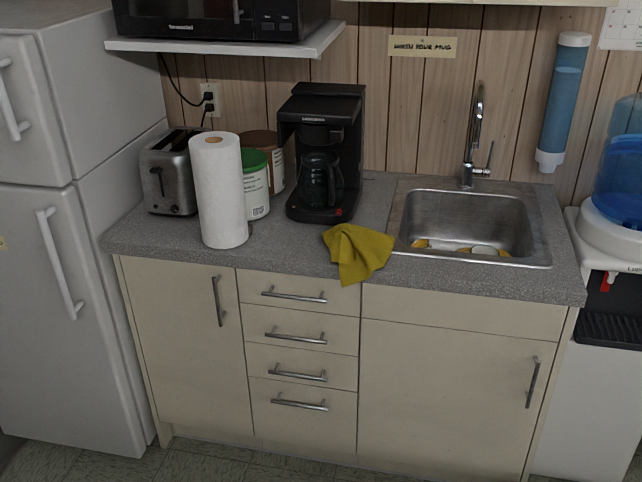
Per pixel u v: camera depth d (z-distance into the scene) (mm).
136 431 1873
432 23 1608
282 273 1483
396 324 1493
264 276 1501
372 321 1504
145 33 1390
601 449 1764
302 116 1408
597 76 1591
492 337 1449
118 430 1860
